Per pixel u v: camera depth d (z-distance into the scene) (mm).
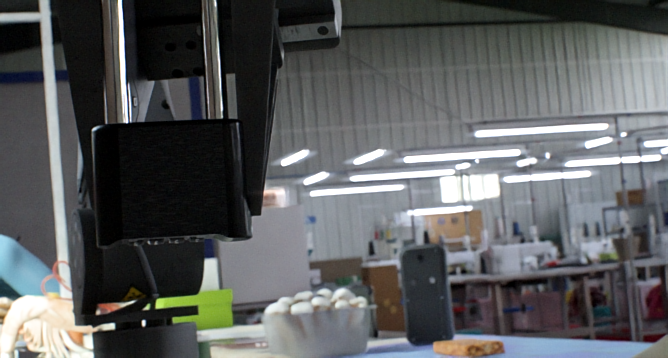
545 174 15481
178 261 688
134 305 697
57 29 20388
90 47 411
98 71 409
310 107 21534
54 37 20306
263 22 403
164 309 709
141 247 675
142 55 454
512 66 22607
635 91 23376
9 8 19633
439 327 1564
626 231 10043
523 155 22595
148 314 705
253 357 1382
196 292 709
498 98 22571
